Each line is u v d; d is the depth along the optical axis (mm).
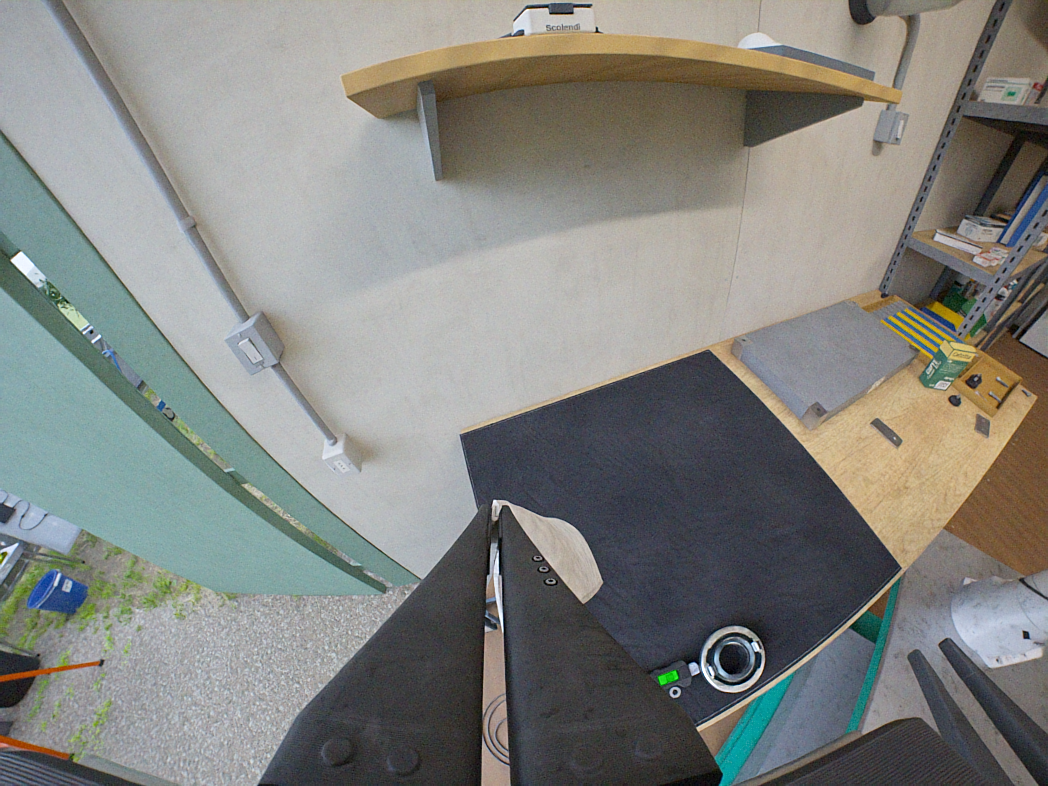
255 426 586
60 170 192
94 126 188
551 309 652
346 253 455
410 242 482
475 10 276
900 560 391
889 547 413
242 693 923
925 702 300
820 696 597
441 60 167
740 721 691
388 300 533
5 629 982
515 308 626
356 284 494
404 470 822
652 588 482
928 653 347
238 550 872
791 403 660
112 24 141
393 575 1199
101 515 648
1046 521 772
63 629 1031
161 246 315
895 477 495
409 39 281
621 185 515
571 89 383
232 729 812
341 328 533
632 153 478
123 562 1394
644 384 787
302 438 651
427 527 1033
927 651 350
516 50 175
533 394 789
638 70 276
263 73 245
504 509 147
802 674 682
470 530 121
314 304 486
